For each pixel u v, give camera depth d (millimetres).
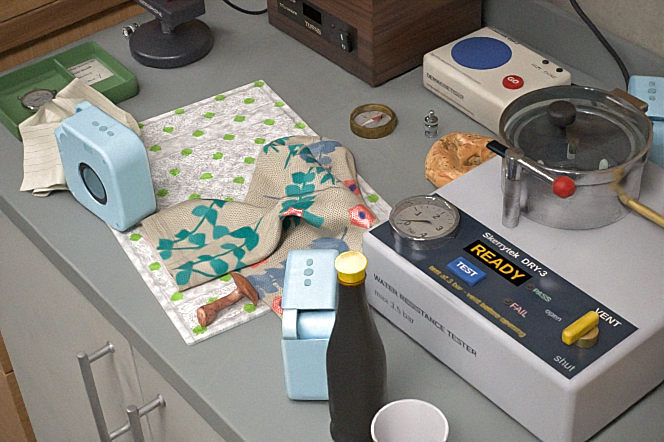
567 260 944
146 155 1092
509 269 938
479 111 1228
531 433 923
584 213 959
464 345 931
